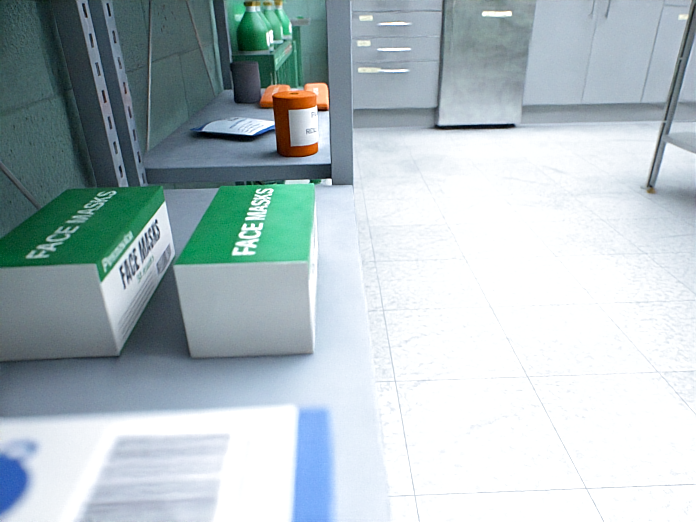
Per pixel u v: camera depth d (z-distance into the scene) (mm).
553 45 3239
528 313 1419
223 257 387
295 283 387
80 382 391
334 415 355
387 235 1910
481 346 1287
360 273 541
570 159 2770
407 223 2010
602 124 3523
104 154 775
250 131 1070
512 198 2242
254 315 399
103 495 140
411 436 1025
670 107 2162
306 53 3769
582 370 1198
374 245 1833
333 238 623
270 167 916
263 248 400
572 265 1670
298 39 2787
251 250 397
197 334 405
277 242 410
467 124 3598
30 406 369
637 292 1510
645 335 1317
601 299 1478
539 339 1310
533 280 1585
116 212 476
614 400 1107
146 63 1081
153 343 435
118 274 422
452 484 922
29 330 404
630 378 1170
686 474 932
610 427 1037
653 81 3358
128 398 374
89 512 135
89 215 470
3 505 137
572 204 2164
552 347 1279
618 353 1252
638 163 2681
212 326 402
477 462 964
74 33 700
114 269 414
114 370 404
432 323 1383
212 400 371
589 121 3527
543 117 3505
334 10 697
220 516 134
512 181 2452
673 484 913
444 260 1718
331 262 565
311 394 375
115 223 452
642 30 3216
